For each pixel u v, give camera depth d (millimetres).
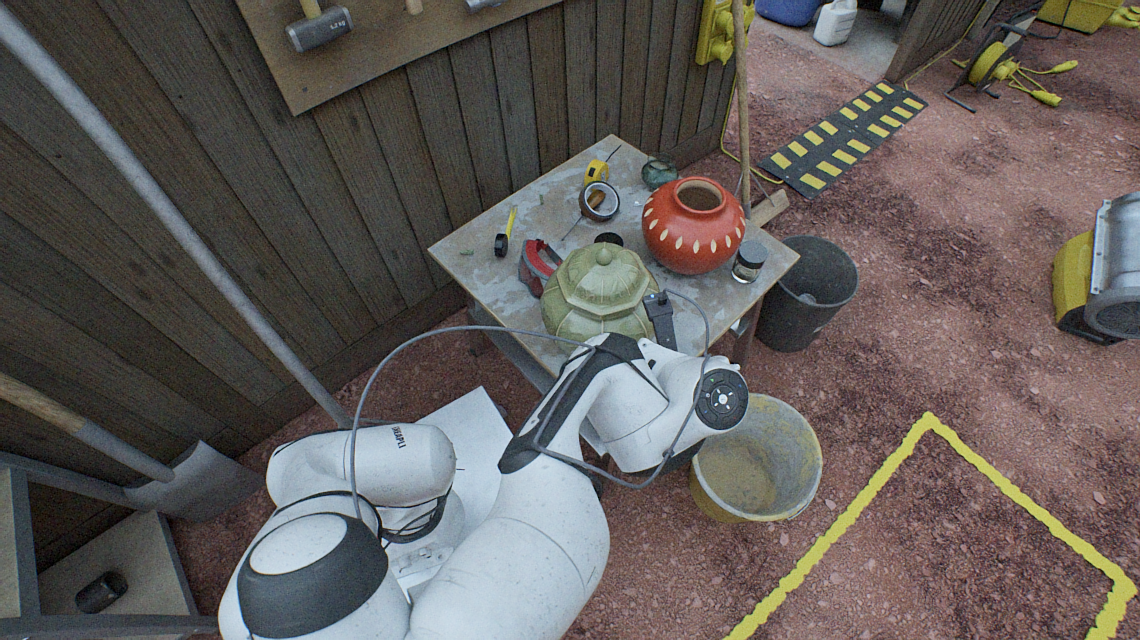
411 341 494
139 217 820
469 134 1214
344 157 1034
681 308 1032
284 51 783
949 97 2274
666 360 686
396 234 1284
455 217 1381
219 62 752
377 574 317
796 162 2007
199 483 1158
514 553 353
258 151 901
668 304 727
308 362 1376
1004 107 2245
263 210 988
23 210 692
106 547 1174
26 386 798
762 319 1497
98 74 650
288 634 274
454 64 1051
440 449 625
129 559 1156
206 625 1102
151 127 743
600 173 1195
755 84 2357
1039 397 1396
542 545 365
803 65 2462
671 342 728
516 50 1132
